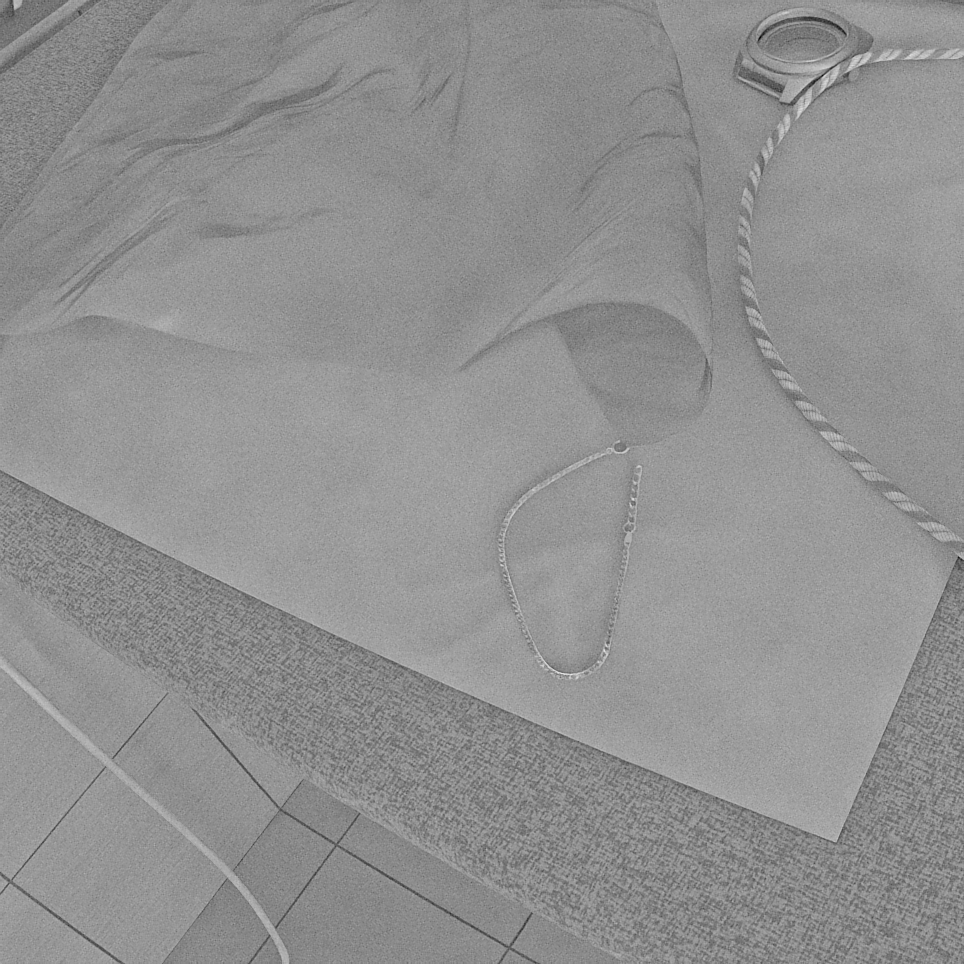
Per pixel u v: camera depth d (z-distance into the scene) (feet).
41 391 1.209
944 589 1.043
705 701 0.975
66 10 1.815
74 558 1.073
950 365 1.207
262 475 1.135
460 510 1.106
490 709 0.975
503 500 1.113
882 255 1.313
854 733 0.953
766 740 0.951
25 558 1.072
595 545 1.079
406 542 1.083
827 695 0.976
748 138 1.450
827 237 1.334
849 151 1.429
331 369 1.225
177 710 3.361
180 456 1.150
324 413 1.186
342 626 1.025
